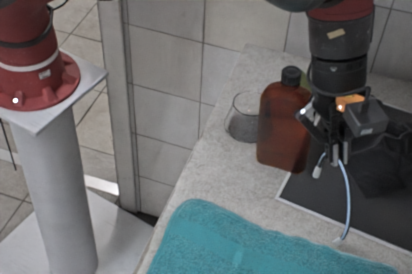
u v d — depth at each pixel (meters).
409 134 1.084
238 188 1.030
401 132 1.105
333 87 0.795
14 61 1.202
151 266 0.912
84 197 1.616
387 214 1.000
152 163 1.845
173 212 0.982
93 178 2.155
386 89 1.224
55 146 1.396
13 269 1.880
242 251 0.935
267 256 0.932
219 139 1.109
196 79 1.531
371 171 1.062
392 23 1.234
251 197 1.018
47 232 1.652
